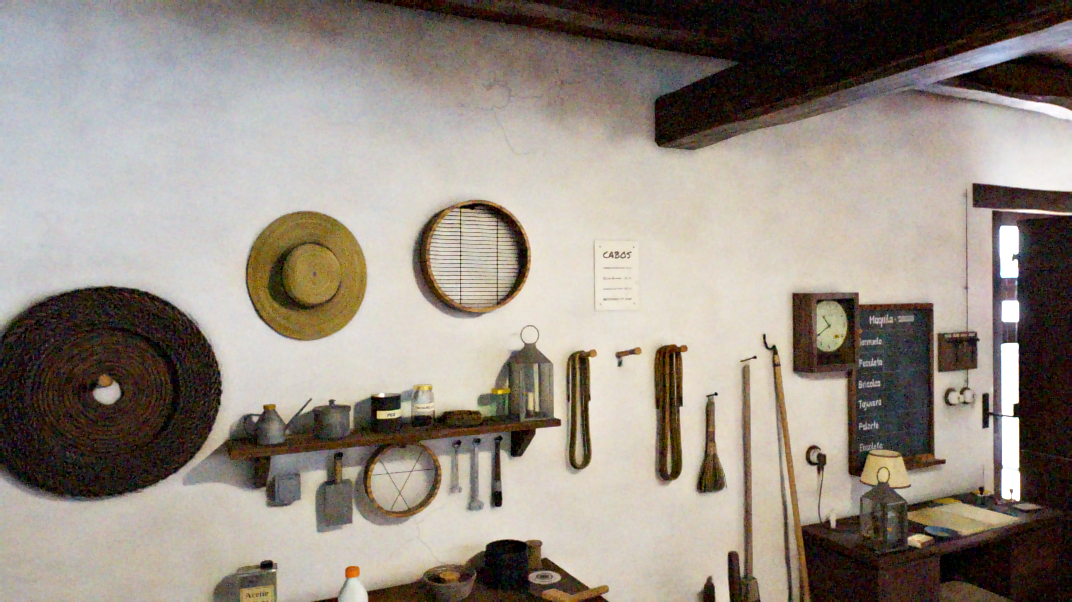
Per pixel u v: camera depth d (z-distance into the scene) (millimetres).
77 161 2141
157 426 2218
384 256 2539
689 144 3003
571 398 2831
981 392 3977
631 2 2216
